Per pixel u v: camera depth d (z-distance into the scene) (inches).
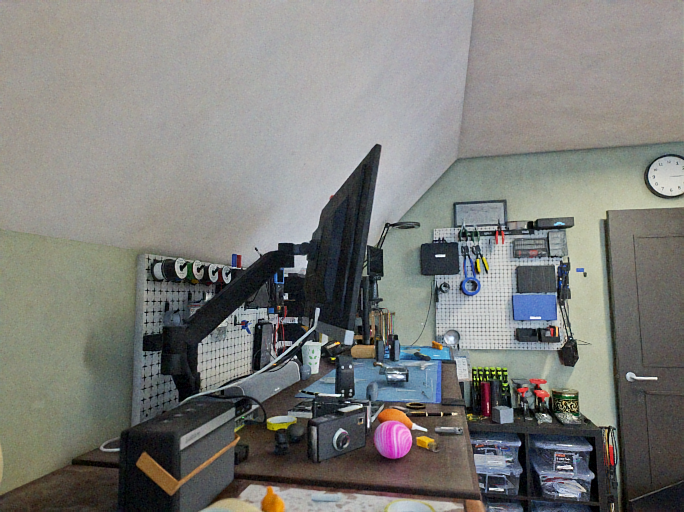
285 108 42.26
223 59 31.96
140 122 30.53
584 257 110.47
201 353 51.39
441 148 98.55
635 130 100.25
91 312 35.52
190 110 33.21
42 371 31.03
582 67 72.42
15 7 20.32
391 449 29.23
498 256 114.20
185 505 21.22
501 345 112.04
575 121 94.77
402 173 89.68
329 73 43.49
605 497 90.63
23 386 29.60
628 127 98.43
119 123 29.29
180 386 37.98
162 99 30.49
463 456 30.37
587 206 111.41
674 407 100.02
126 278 39.59
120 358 38.56
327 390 52.19
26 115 24.32
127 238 38.79
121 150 31.08
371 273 94.95
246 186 47.46
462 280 115.63
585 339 108.70
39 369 30.81
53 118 25.61
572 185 112.65
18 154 25.62
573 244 111.31
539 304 109.11
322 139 52.64
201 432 22.89
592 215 110.96
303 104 44.07
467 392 113.61
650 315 102.61
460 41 62.13
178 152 35.60
